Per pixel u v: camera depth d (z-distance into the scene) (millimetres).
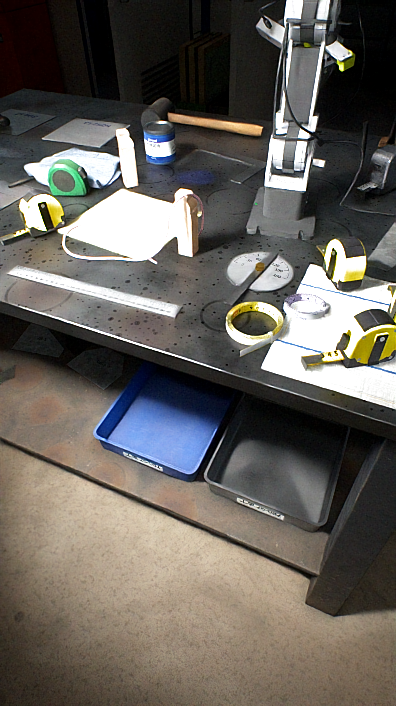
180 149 1158
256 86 2947
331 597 1072
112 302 720
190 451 1246
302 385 592
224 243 839
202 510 1128
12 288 750
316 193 955
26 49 3673
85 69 3987
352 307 702
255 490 1162
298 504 1134
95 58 4516
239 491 1161
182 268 784
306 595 1175
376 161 931
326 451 1241
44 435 1294
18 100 1463
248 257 799
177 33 3244
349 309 698
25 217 834
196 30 3416
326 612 1149
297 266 783
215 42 3023
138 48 2873
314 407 584
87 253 822
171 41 3202
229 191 988
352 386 589
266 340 639
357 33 5324
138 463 1225
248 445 1258
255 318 688
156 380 1432
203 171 1062
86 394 1399
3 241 855
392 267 776
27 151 1162
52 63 3964
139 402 1370
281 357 628
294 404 597
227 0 3206
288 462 1219
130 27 2742
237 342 651
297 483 1175
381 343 578
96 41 4461
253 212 901
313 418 1320
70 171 937
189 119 1225
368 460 739
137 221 894
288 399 595
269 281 748
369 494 730
